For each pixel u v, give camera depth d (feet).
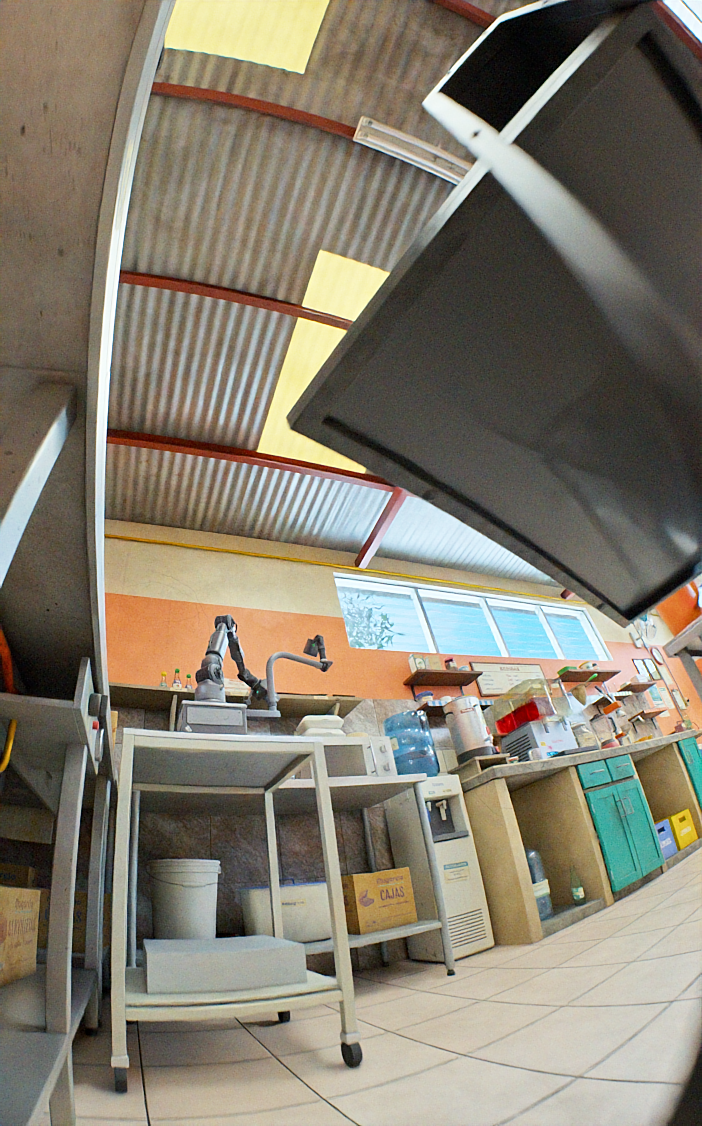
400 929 4.568
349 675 9.213
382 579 11.538
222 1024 3.270
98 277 0.893
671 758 7.615
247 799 5.758
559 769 6.668
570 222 0.464
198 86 4.081
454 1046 2.006
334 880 3.008
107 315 1.016
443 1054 1.917
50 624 2.171
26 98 0.559
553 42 0.589
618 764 6.837
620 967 2.315
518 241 0.979
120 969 2.249
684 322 1.080
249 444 9.212
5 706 2.027
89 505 1.464
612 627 13.366
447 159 4.380
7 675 2.123
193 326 7.247
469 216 0.896
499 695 9.795
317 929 4.603
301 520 10.981
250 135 4.785
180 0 2.795
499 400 1.437
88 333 1.007
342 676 9.152
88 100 0.600
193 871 4.734
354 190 5.488
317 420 1.436
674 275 0.946
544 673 10.817
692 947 1.871
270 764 4.270
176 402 8.371
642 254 0.921
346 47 3.557
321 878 6.335
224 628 5.568
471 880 5.602
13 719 2.163
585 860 5.685
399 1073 1.773
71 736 2.366
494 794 6.071
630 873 5.270
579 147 0.695
